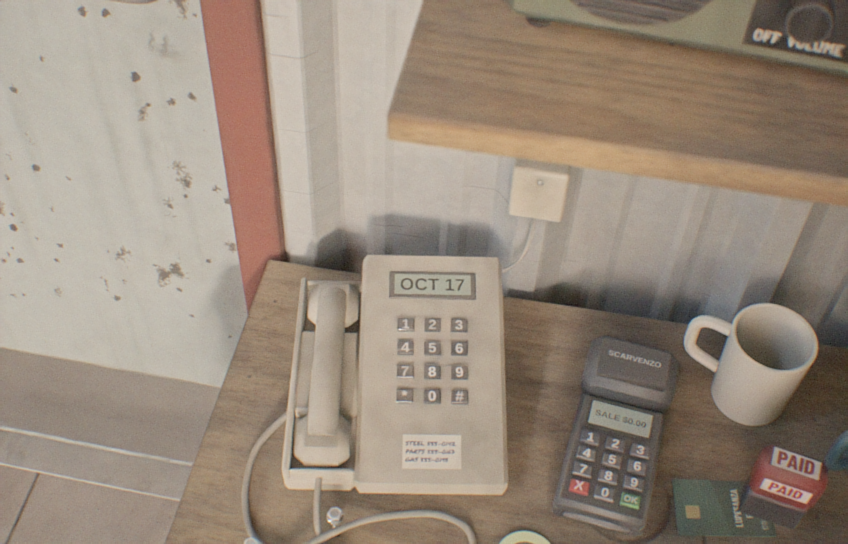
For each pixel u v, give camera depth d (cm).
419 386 88.8
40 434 171.3
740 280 96.9
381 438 86.5
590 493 83.5
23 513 163.7
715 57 54.9
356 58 88.4
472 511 85.4
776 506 83.1
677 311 105.3
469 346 90.8
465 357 90.3
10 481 167.6
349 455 85.1
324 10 84.2
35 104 112.4
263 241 103.5
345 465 85.5
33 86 110.4
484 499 86.2
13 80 110.2
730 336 88.1
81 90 109.6
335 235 104.8
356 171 98.6
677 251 98.5
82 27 102.9
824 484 79.4
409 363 89.8
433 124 50.8
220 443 89.0
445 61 53.8
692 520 85.1
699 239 97.0
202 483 86.3
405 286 93.2
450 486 85.1
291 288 101.2
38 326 146.1
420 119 50.8
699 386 94.7
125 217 124.2
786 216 89.1
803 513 82.3
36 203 125.3
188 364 146.1
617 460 85.3
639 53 54.9
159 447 166.2
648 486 84.0
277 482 86.6
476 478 85.1
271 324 98.1
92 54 105.4
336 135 95.2
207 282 130.9
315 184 97.5
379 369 89.5
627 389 88.9
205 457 88.0
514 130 50.3
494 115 51.0
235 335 138.6
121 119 111.8
